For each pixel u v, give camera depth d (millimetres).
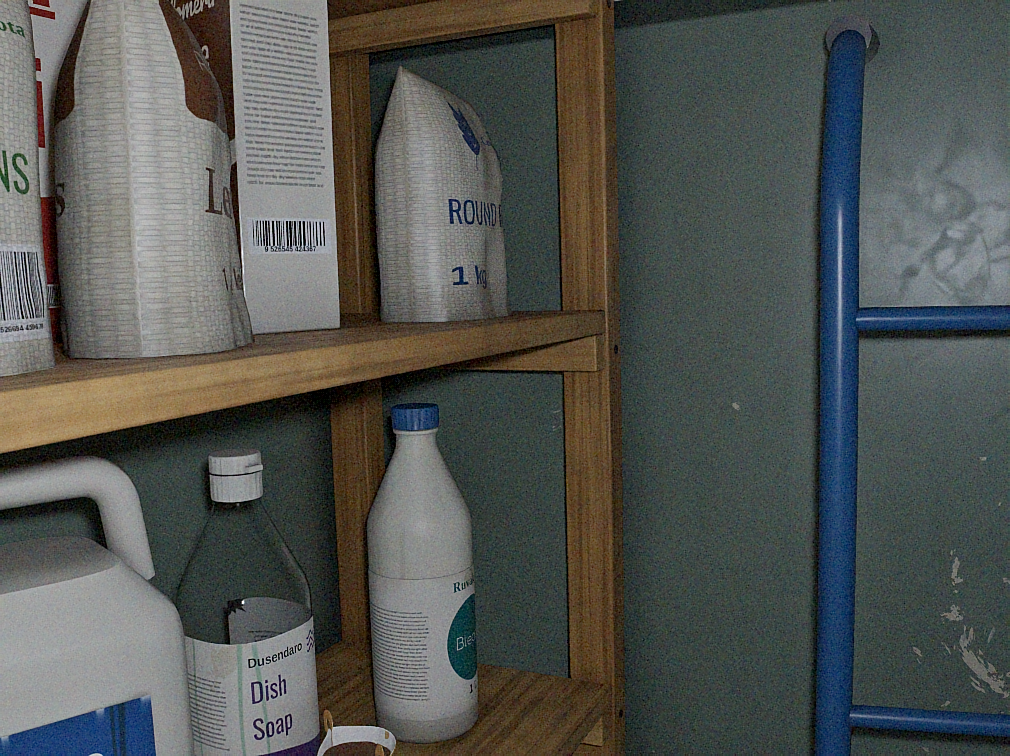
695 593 885
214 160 450
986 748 786
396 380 1004
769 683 863
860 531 814
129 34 408
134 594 461
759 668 866
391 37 862
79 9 579
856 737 833
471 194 700
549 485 940
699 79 834
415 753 740
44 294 385
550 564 948
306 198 605
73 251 424
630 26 856
